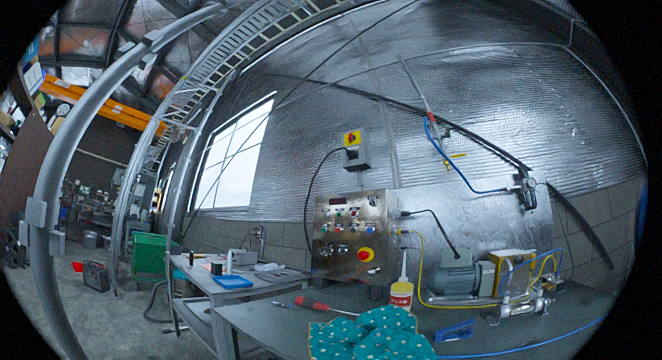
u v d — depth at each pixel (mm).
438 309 343
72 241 1273
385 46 1290
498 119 635
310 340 250
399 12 1383
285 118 1711
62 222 1592
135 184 3018
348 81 1388
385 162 980
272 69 2629
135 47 155
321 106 1462
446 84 864
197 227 2163
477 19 699
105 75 126
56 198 83
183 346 560
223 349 381
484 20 647
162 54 3682
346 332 265
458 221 597
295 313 397
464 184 625
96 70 3143
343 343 236
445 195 663
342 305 468
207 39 3148
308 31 2894
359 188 995
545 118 434
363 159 967
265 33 2321
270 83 2358
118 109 4480
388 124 1041
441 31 952
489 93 677
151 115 6742
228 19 2839
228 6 340
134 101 5969
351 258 616
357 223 653
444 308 339
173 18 2321
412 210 729
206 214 2078
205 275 639
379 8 1696
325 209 753
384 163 982
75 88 2279
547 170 424
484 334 147
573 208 267
